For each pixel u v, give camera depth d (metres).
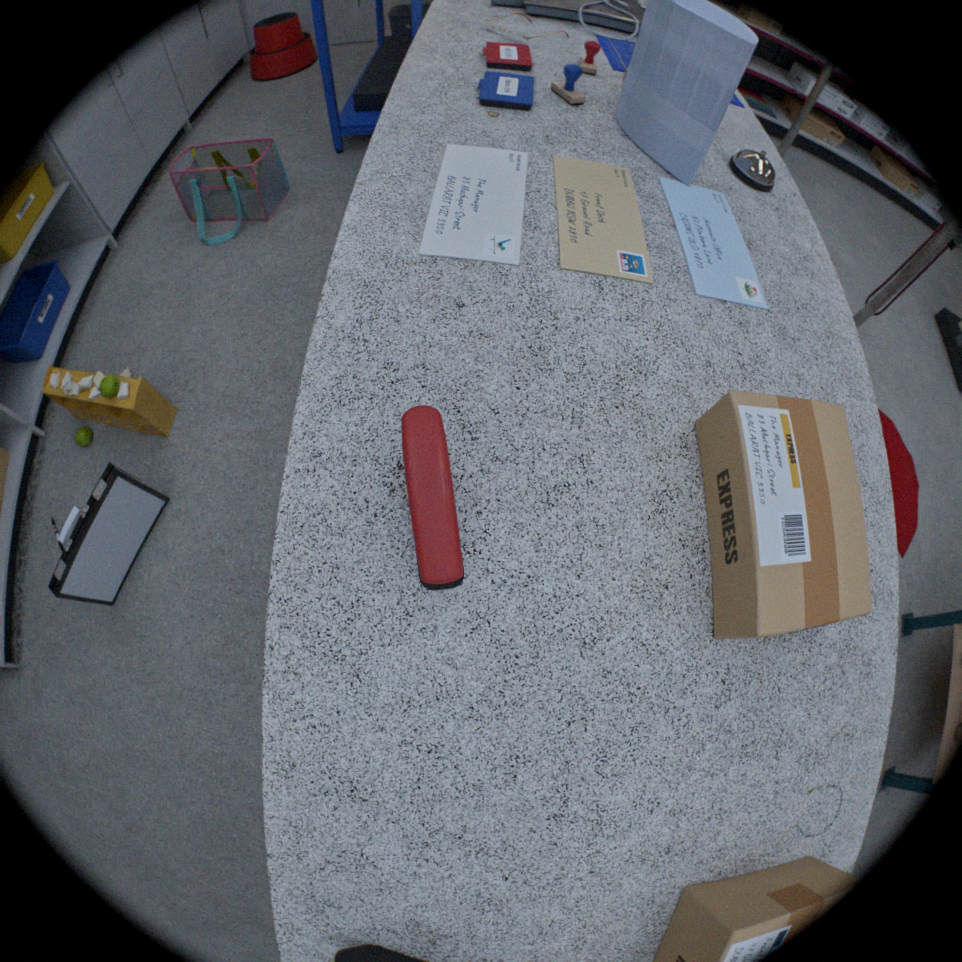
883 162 1.931
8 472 1.234
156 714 1.175
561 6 0.707
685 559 0.444
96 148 1.190
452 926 0.337
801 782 0.382
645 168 0.589
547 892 0.352
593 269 0.522
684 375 0.496
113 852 0.996
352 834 0.363
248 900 1.020
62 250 1.510
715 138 0.638
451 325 0.496
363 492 0.447
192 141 1.825
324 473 0.450
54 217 1.304
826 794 0.376
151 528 1.314
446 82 0.633
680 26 0.365
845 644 0.425
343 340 0.486
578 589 0.433
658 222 0.557
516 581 0.433
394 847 0.362
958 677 0.972
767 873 0.336
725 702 0.409
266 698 0.394
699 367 0.500
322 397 0.469
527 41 0.703
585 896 0.351
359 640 0.413
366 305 0.499
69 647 1.196
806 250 0.575
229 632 1.264
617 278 0.524
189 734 1.170
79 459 1.366
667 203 0.570
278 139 1.802
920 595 1.373
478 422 0.469
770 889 0.296
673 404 0.485
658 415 0.481
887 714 0.401
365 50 2.089
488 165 0.564
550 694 0.408
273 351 1.493
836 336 0.533
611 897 0.350
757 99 2.018
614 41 0.734
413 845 0.364
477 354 0.488
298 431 0.459
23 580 1.234
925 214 2.052
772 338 0.520
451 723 0.398
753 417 0.399
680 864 0.360
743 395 0.404
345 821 0.367
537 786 0.385
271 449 1.408
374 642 0.414
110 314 1.523
